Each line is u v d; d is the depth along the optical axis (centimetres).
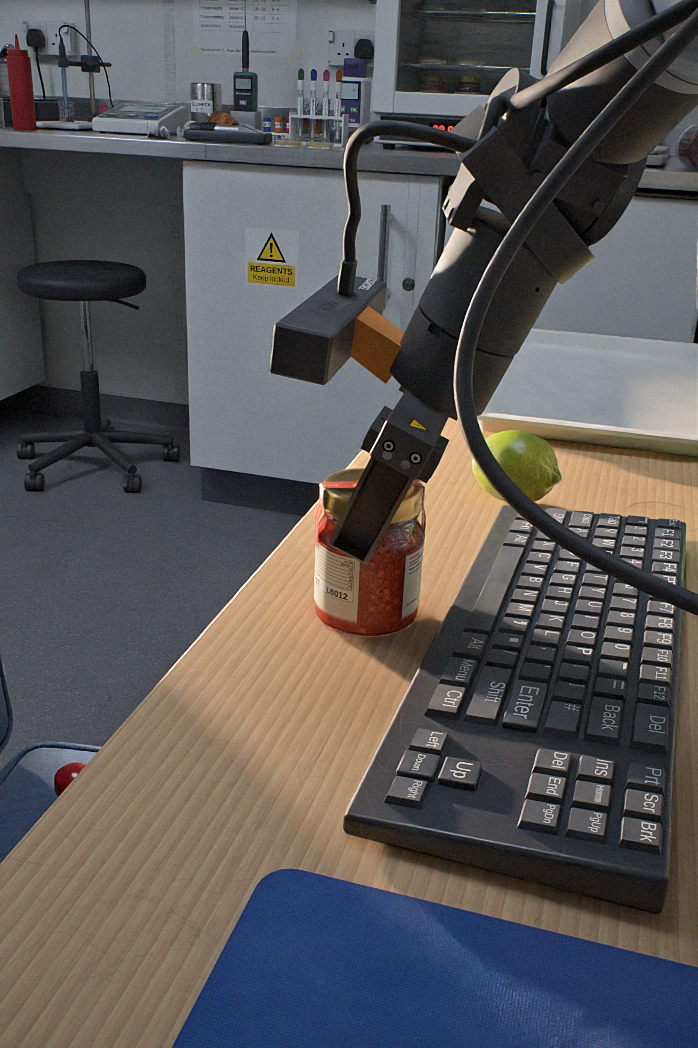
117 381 317.3
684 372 116.5
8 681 182.2
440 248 221.0
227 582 221.9
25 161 291.3
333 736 48.8
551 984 35.2
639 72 34.4
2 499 260.1
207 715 50.0
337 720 50.0
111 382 318.1
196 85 260.8
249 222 225.2
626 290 208.3
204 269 232.6
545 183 35.3
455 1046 32.7
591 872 38.7
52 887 39.0
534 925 38.2
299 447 243.1
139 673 186.4
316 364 47.8
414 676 51.9
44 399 327.2
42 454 292.2
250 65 268.7
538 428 91.6
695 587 65.4
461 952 36.3
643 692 49.1
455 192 48.1
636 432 88.4
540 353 122.3
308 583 63.7
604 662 51.9
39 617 204.2
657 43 37.3
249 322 234.4
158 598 213.7
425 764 44.1
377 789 43.1
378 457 47.7
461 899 39.2
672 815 41.4
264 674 53.7
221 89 264.6
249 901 38.2
